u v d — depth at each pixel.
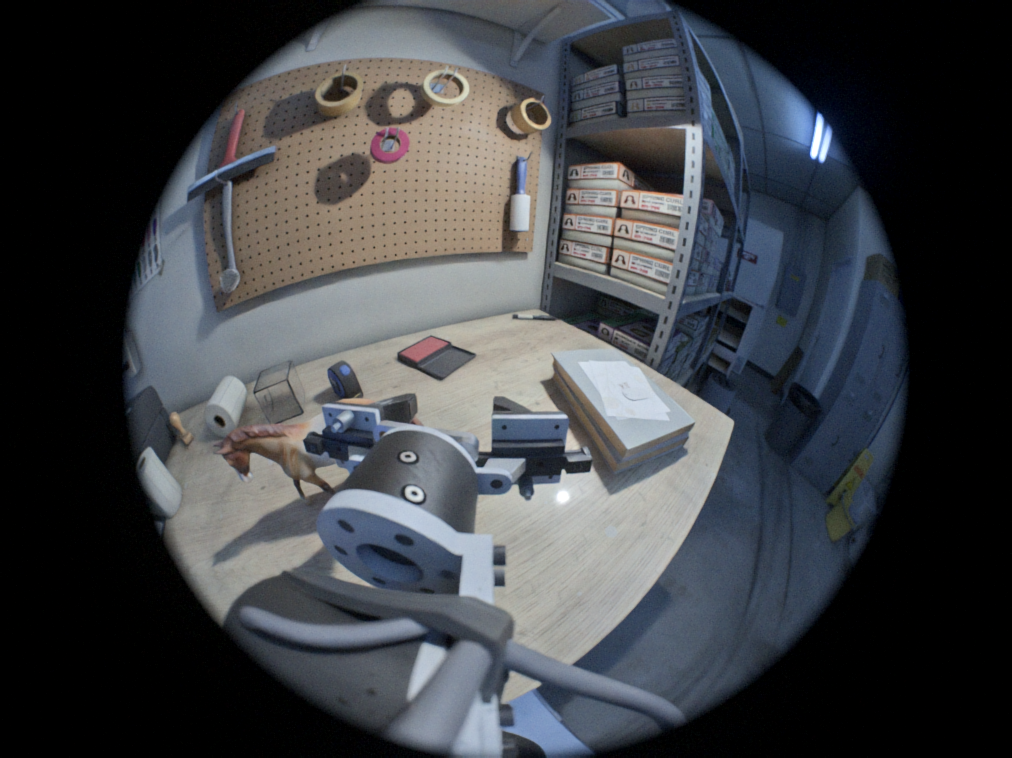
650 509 0.234
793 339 1.851
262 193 0.201
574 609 0.142
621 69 0.267
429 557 0.052
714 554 0.697
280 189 0.228
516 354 0.543
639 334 0.625
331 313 0.457
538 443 0.125
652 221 0.458
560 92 0.422
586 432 0.351
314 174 0.263
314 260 0.361
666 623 0.468
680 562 0.721
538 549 0.200
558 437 0.131
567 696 0.250
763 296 1.816
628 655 0.381
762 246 1.604
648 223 0.464
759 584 0.414
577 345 0.605
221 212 0.142
